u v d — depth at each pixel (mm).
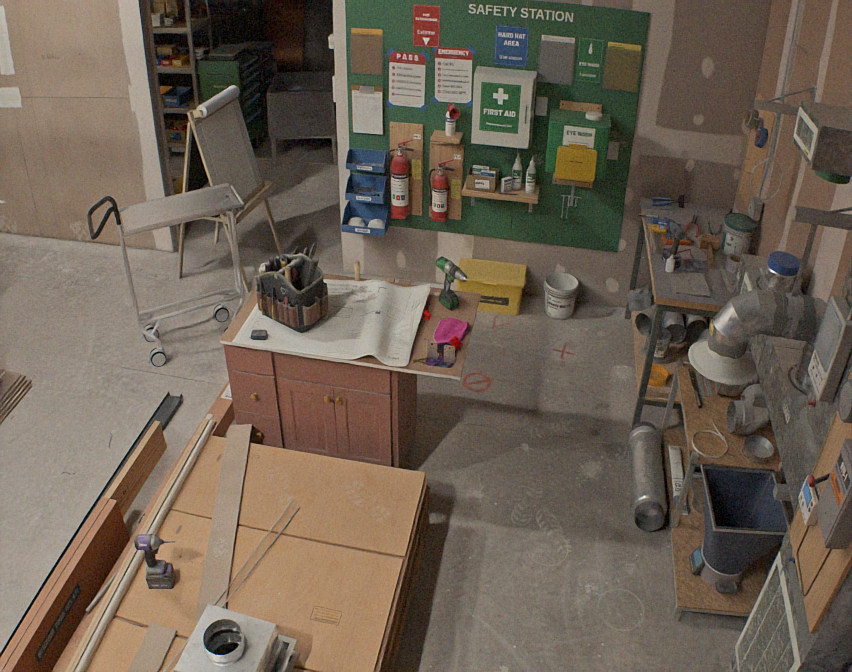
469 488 3876
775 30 3977
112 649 2665
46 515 3578
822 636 1991
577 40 4423
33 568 3295
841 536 1842
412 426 4103
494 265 5259
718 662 3007
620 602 3290
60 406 4286
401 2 4509
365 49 4705
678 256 4012
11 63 5224
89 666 2590
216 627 2490
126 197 5665
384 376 3448
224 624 2495
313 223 6302
